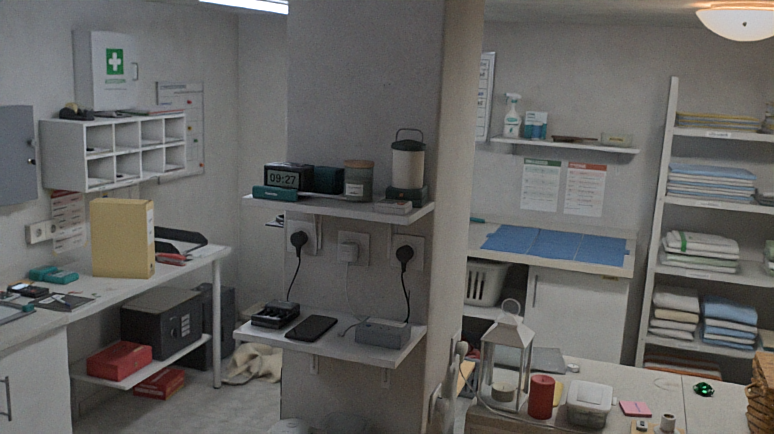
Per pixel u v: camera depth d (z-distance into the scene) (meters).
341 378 1.889
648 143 3.926
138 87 3.755
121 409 3.709
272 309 1.771
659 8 2.663
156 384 3.813
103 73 3.343
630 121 3.934
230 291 4.357
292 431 1.848
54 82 3.216
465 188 2.003
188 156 4.226
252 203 1.643
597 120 3.990
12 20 2.964
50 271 3.184
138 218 3.192
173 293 3.824
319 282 1.855
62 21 3.218
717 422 2.073
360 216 1.561
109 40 3.355
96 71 3.299
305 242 1.822
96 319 3.656
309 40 1.737
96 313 3.651
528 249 3.708
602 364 2.443
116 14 3.537
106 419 3.602
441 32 1.630
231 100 4.615
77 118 3.183
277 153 4.677
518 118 3.990
